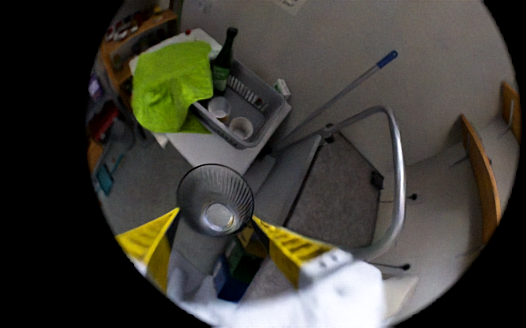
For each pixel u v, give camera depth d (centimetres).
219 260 53.1
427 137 50.8
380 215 61.0
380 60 40.7
